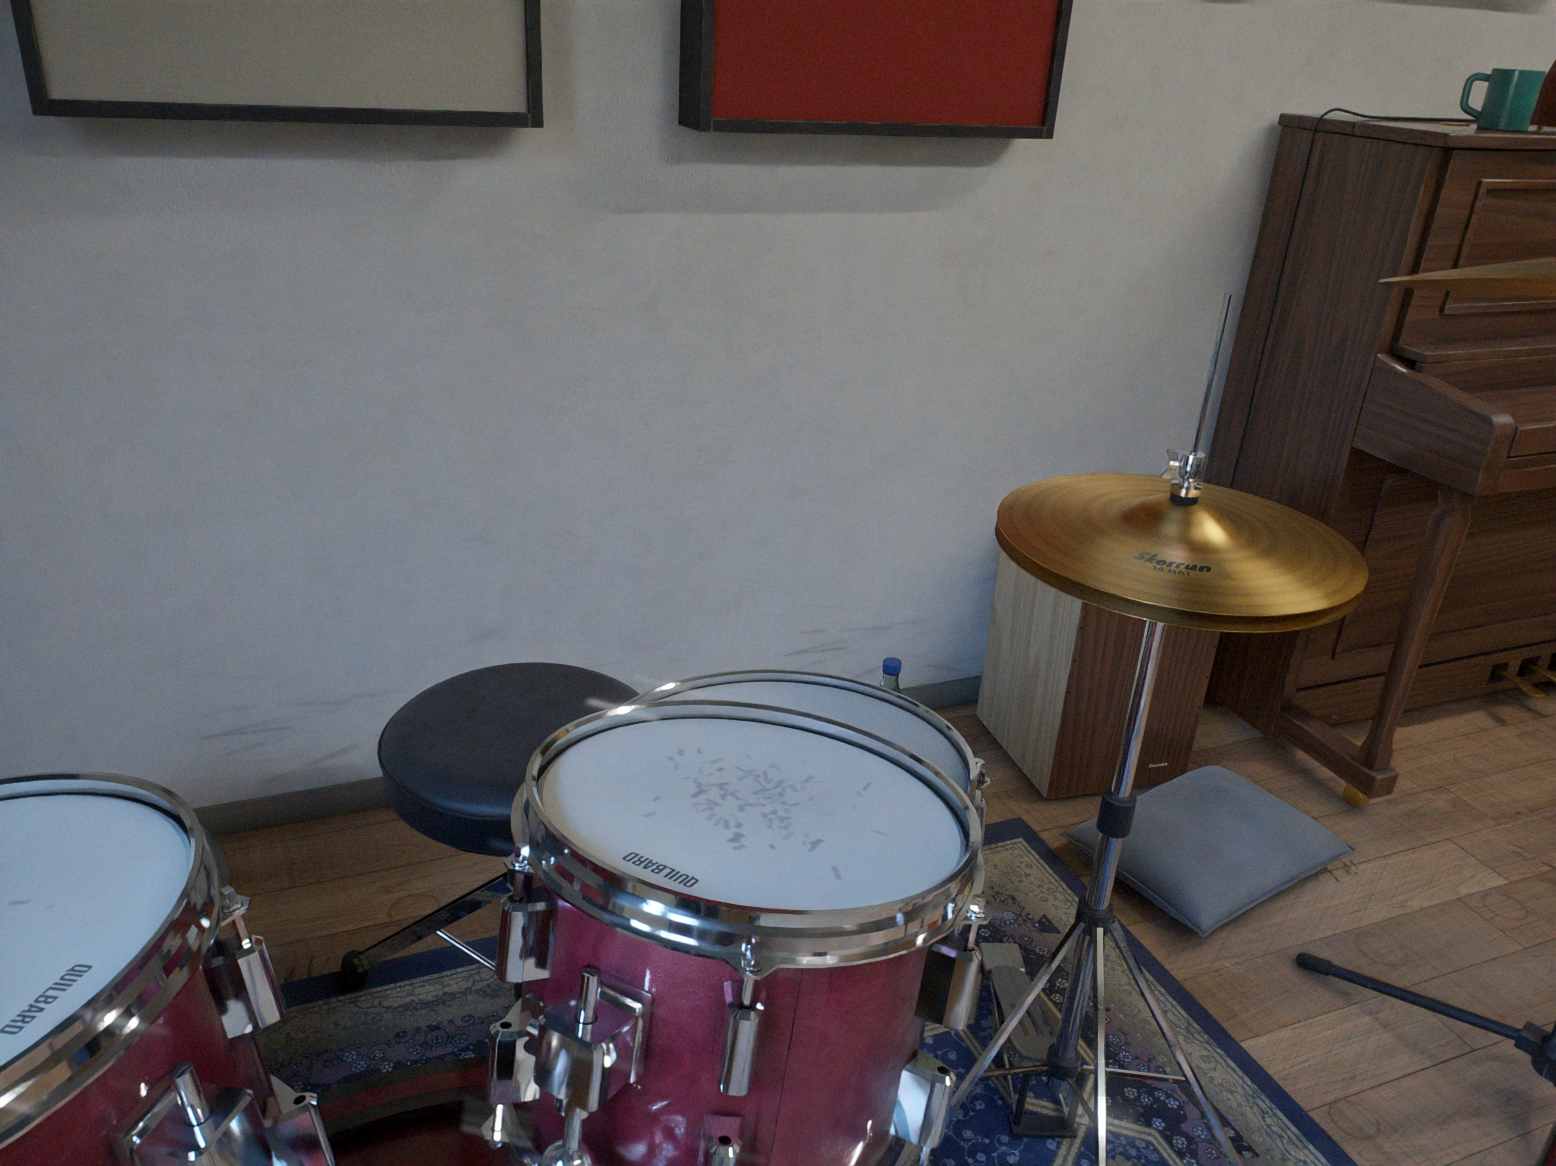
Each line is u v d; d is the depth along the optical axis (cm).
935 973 67.5
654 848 65.8
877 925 62.0
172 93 151.7
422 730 143.4
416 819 137.0
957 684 256.3
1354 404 218.4
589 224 187.0
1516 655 268.6
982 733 249.1
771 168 194.4
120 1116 53.9
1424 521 238.1
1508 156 203.7
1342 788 238.2
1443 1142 162.4
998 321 223.1
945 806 75.9
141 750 194.6
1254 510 125.6
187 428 177.0
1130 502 124.3
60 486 173.7
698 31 173.2
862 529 230.9
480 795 134.0
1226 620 108.6
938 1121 69.7
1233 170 229.2
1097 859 137.7
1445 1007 175.4
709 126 177.8
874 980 64.1
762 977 58.5
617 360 197.9
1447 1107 167.8
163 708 193.1
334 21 154.8
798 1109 64.5
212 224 167.2
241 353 175.5
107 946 56.7
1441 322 214.1
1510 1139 163.6
